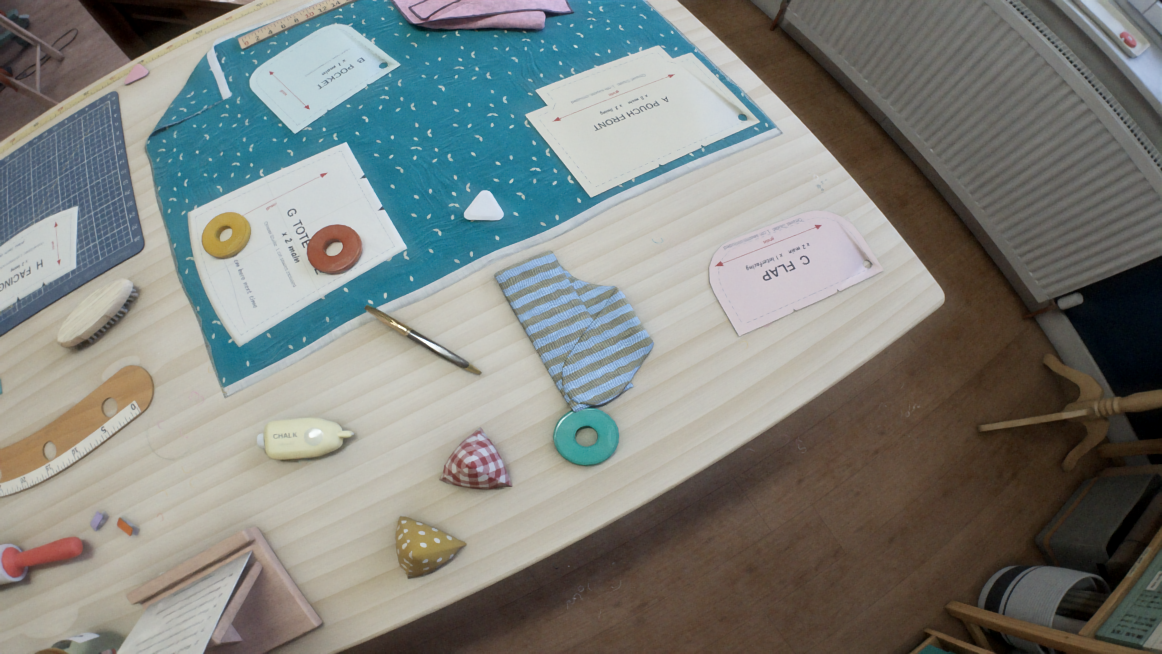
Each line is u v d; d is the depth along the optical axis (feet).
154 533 1.435
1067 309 4.748
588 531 1.565
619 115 2.068
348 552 1.488
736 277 1.870
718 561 4.212
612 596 4.070
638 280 1.849
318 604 1.420
